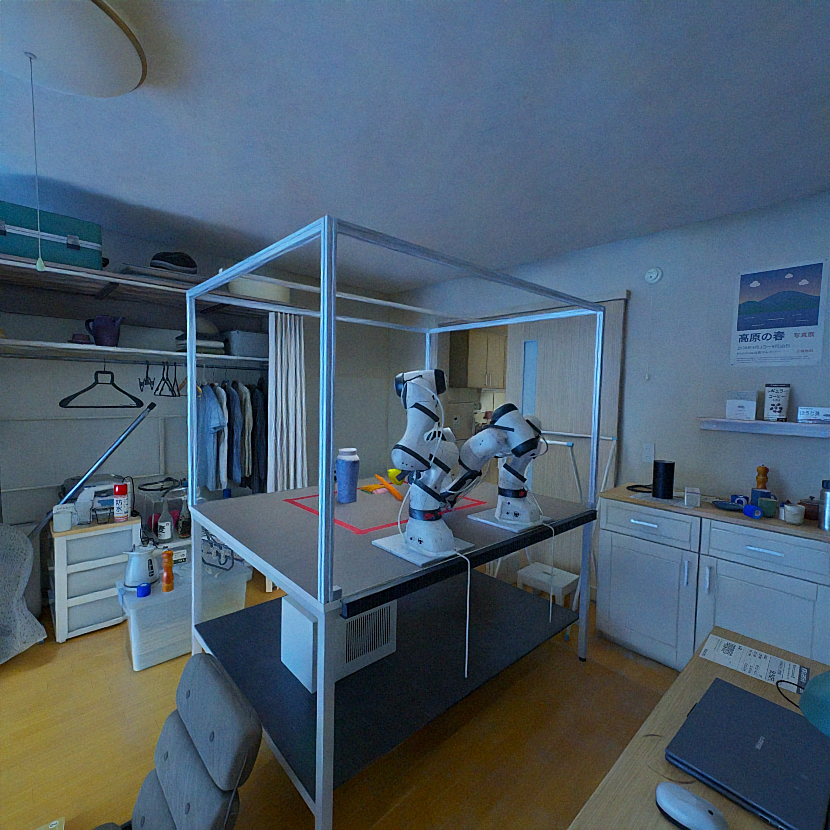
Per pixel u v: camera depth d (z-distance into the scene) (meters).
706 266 2.459
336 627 1.727
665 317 2.615
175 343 3.152
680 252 2.551
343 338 4.127
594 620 2.699
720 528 2.041
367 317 4.304
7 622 2.172
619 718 1.896
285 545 1.602
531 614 2.300
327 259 1.118
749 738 0.854
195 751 1.255
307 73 1.382
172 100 1.534
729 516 2.031
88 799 1.487
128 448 2.993
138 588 2.132
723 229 2.399
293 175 2.038
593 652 2.367
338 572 1.376
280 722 1.528
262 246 3.073
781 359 2.231
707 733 0.862
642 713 1.929
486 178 2.022
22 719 1.831
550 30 1.201
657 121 1.586
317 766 1.233
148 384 2.809
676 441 2.588
